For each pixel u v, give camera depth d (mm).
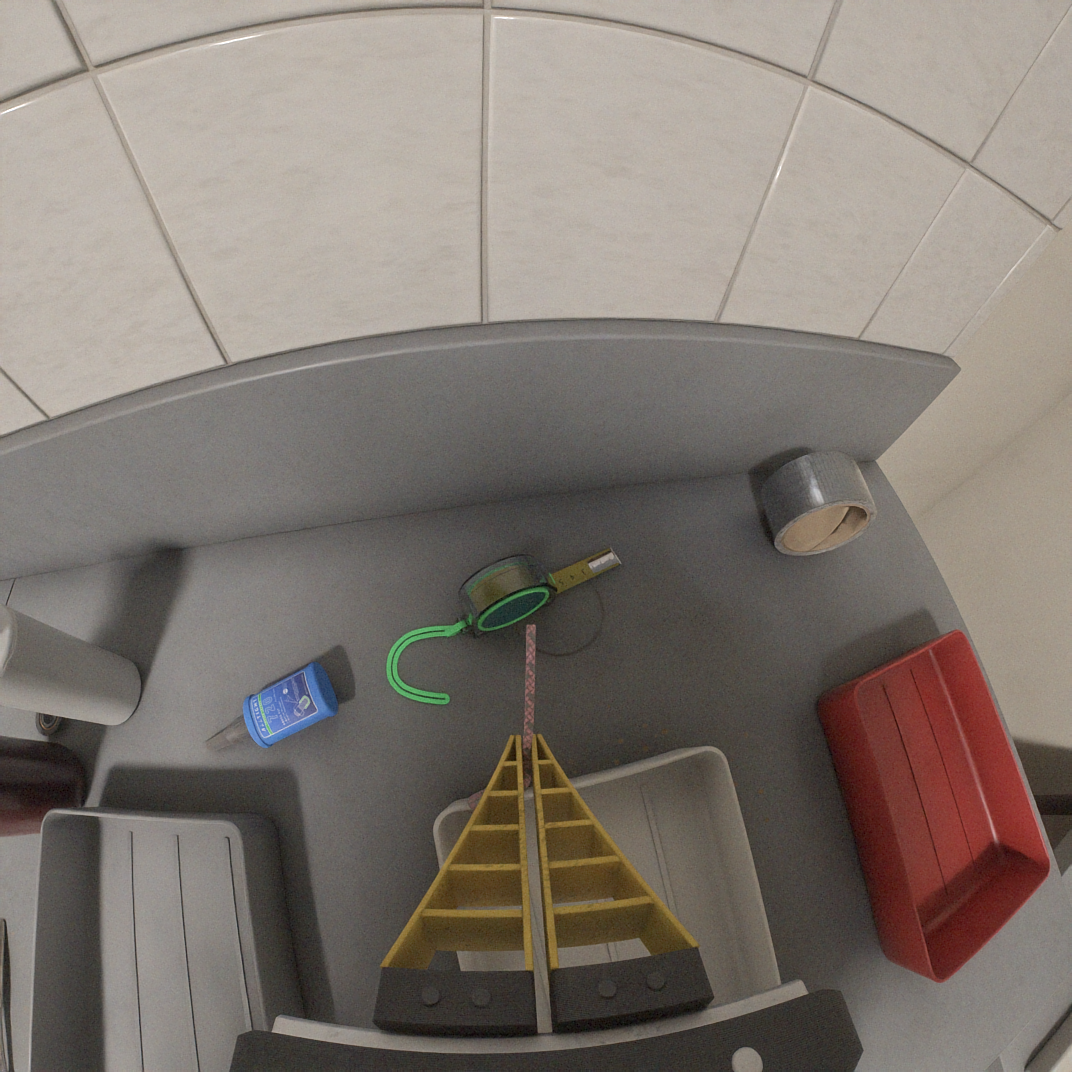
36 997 94
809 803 238
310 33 82
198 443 217
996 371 328
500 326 220
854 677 288
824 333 259
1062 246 178
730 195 166
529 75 111
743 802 240
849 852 216
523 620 302
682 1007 55
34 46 51
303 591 299
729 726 268
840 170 149
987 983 146
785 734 265
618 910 79
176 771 218
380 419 244
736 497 374
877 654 299
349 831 218
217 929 167
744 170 153
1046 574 485
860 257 199
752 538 352
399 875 207
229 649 269
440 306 203
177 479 236
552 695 276
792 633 307
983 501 613
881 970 166
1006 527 565
